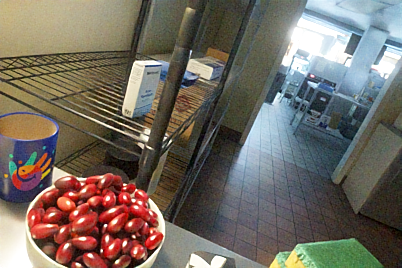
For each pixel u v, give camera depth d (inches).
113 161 27.85
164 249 13.81
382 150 98.52
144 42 46.92
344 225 89.41
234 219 74.20
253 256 63.41
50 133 14.68
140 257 9.56
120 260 9.15
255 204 84.50
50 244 8.96
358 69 232.67
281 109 238.99
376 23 205.75
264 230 73.92
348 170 118.06
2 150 11.91
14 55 24.09
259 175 104.13
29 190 13.21
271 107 232.91
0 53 22.55
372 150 105.85
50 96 31.54
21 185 12.84
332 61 242.60
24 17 23.40
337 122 183.91
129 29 43.22
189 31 13.39
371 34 221.45
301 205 93.13
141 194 12.92
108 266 9.65
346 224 90.43
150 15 45.10
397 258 81.36
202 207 74.49
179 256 13.70
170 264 13.07
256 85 117.90
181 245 14.42
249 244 66.87
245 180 96.77
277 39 110.12
